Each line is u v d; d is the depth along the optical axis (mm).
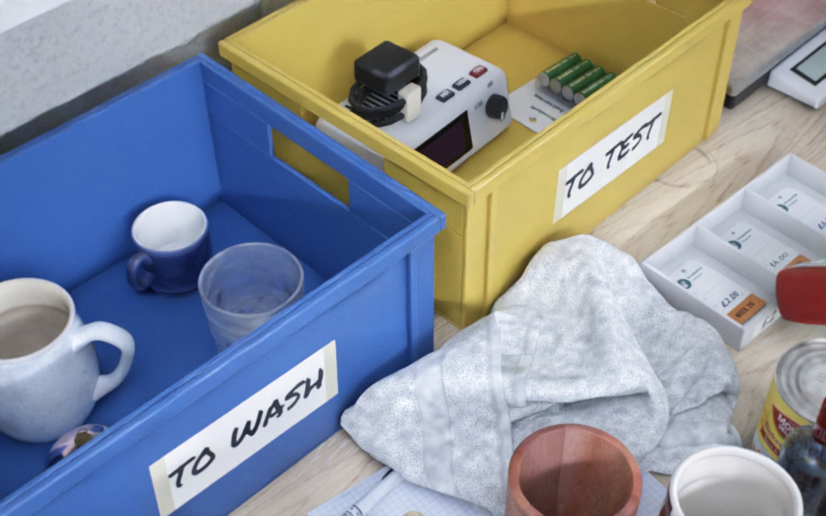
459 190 827
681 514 677
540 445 743
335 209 899
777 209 995
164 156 962
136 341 925
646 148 1012
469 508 818
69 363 817
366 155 1004
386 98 1038
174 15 986
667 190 1050
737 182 1056
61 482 663
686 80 1004
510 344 880
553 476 773
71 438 782
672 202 1039
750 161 1076
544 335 881
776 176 1046
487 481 791
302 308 748
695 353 864
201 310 948
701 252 990
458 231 865
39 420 826
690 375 852
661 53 938
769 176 1035
